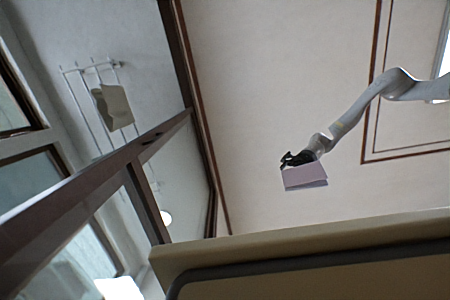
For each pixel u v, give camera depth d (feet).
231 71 5.845
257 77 5.898
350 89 5.987
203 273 1.115
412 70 5.742
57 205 0.998
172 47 4.901
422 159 6.880
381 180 7.252
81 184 1.173
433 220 1.016
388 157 6.847
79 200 1.138
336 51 5.581
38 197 0.947
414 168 7.028
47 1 5.233
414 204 7.658
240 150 6.871
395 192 7.452
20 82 5.620
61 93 6.197
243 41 5.524
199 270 1.137
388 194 7.494
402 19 5.247
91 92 4.374
